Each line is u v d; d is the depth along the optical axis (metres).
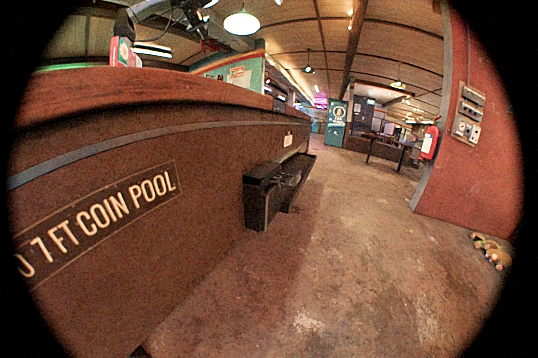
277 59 3.118
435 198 0.872
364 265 0.640
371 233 0.879
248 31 0.892
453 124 0.532
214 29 1.365
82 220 0.080
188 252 0.274
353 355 0.241
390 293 0.439
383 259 0.649
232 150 0.349
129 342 0.102
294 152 1.437
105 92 0.071
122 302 0.118
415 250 0.640
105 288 0.097
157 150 0.173
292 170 1.061
